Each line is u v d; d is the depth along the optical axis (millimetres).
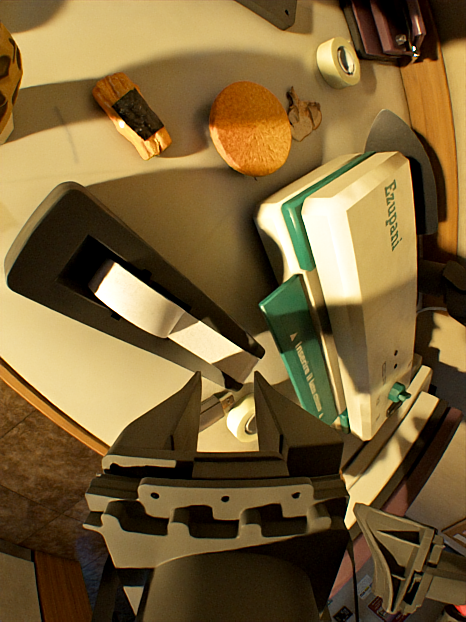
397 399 295
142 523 61
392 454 387
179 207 184
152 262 139
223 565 53
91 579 1323
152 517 63
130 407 203
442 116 297
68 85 120
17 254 86
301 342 232
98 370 180
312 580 60
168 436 87
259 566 54
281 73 196
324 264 187
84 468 1122
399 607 149
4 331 137
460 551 1162
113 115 134
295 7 170
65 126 128
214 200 198
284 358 226
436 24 220
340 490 65
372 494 350
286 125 191
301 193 184
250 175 190
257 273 240
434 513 1170
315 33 202
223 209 204
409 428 408
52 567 1015
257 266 238
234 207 209
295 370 239
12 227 127
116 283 121
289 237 195
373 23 223
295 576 54
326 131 244
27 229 95
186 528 57
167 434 88
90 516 61
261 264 240
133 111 136
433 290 393
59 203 90
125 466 73
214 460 75
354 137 271
